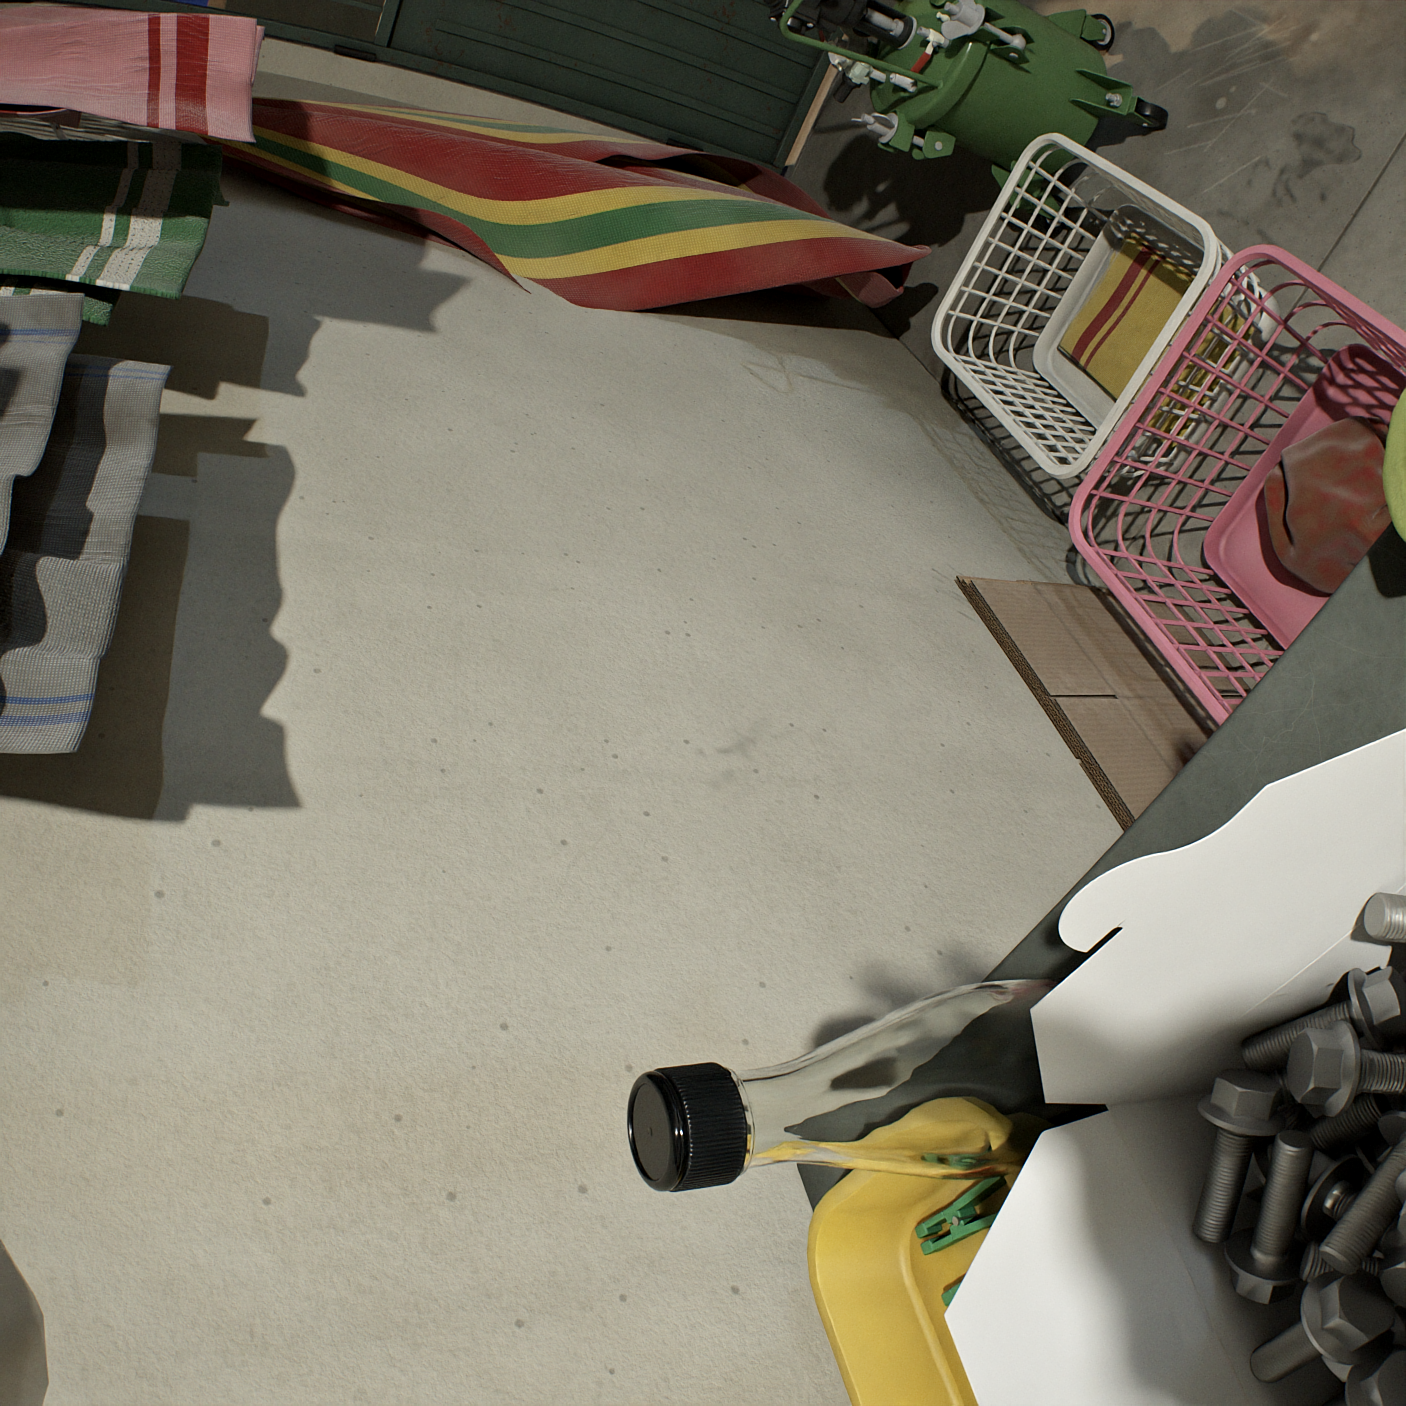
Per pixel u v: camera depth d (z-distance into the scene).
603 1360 0.444
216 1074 0.469
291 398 0.944
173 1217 0.410
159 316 0.962
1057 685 1.087
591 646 0.847
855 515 1.245
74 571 0.484
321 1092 0.488
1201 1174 0.292
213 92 0.686
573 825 0.695
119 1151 0.419
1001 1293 0.254
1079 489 1.175
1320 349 1.144
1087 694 1.092
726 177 1.799
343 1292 0.420
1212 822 0.348
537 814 0.689
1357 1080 0.234
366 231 1.334
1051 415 1.431
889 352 1.851
